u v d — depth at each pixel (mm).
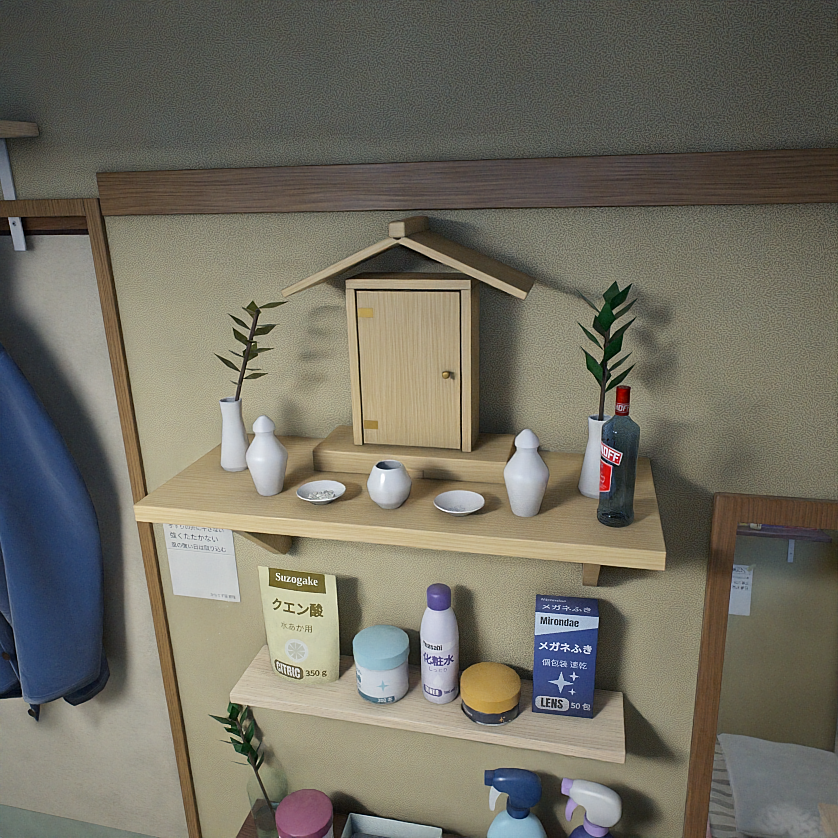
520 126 883
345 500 868
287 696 1111
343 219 972
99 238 1059
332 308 1017
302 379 1063
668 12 809
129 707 1398
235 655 1265
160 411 1140
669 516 996
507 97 876
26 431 1090
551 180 883
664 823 1162
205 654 1281
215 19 929
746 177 832
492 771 1127
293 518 825
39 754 1506
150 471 1182
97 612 1224
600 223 897
